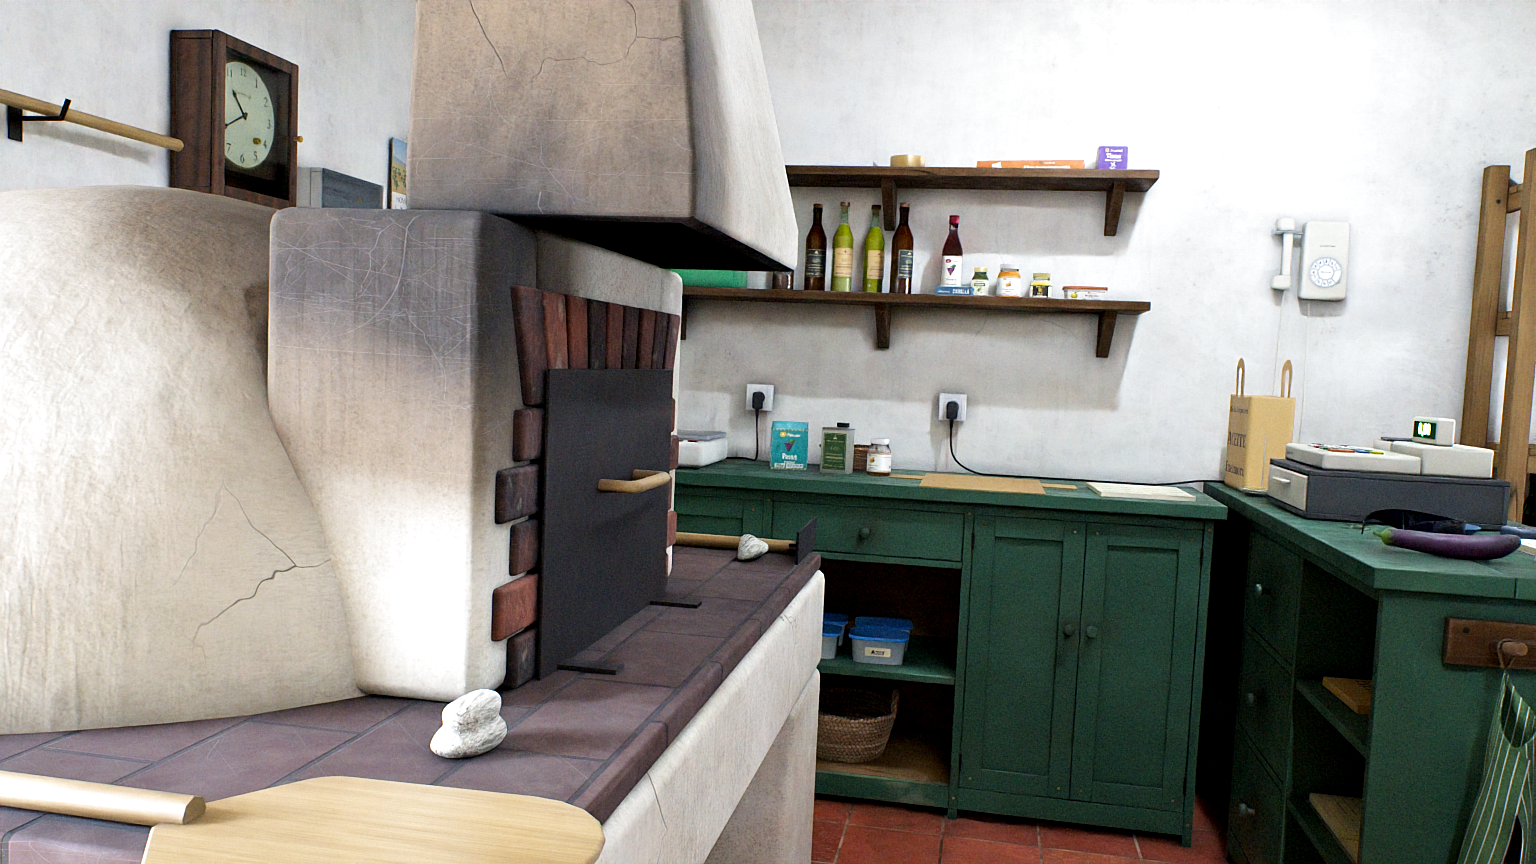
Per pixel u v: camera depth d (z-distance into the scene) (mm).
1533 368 2905
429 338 1130
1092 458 3428
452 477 1134
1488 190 3128
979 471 3495
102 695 1046
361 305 1141
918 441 3525
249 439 1150
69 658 1037
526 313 1184
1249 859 2670
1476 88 3173
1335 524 2438
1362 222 3248
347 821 845
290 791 896
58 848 809
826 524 3097
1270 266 3301
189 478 1107
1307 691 2305
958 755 3066
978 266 3458
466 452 1130
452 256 1120
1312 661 2382
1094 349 3408
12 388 1090
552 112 1173
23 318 1140
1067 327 3419
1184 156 3328
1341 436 3292
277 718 1095
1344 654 2370
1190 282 3345
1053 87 3385
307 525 1157
